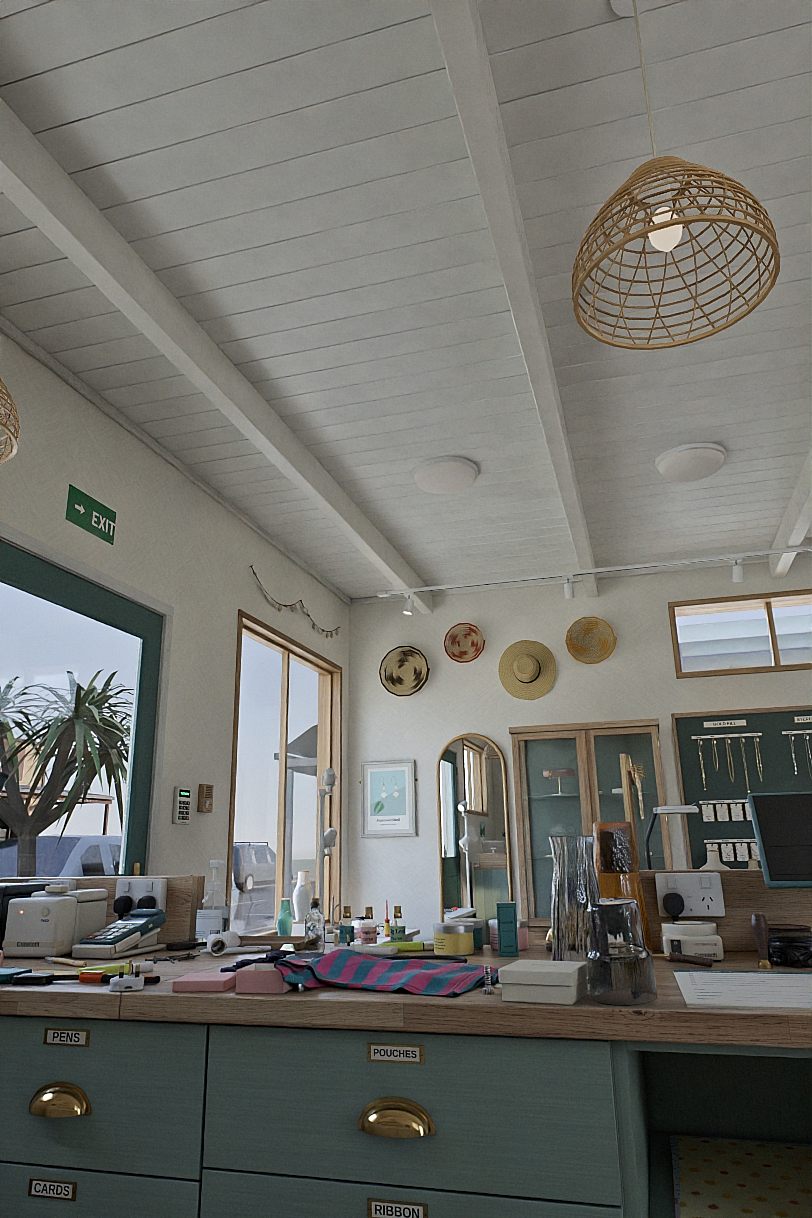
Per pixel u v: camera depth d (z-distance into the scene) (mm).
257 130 2151
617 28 1902
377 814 5648
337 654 5830
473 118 1932
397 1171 1015
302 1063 1083
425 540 5023
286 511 4556
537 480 4233
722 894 1477
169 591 3775
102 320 2902
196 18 1860
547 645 5654
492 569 5568
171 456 3857
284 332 2989
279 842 4797
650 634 5476
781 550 4788
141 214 2426
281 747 4961
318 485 3937
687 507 4608
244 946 1603
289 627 5059
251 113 2102
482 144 2004
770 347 3136
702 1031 945
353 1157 1033
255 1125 1078
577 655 5515
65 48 1923
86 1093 1155
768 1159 1288
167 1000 1136
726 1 1846
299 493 4331
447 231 2516
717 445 3889
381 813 5642
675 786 5168
